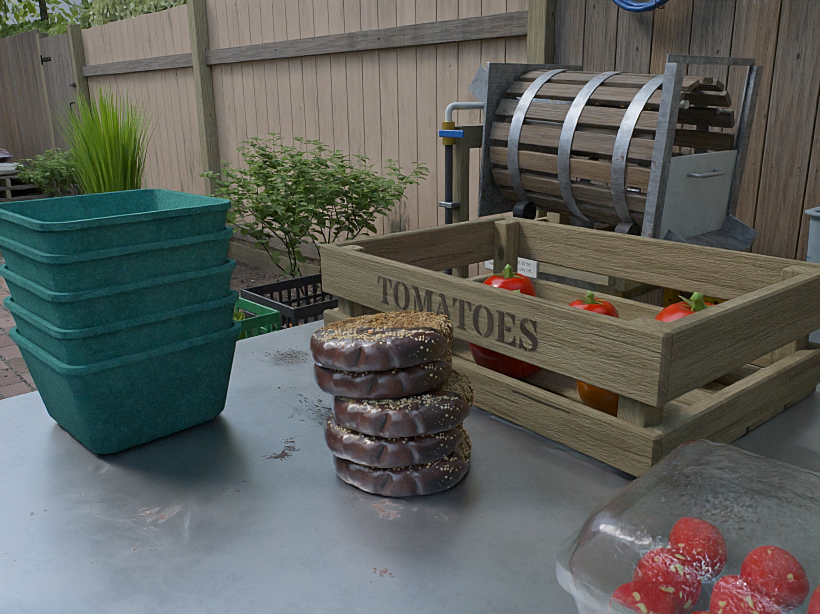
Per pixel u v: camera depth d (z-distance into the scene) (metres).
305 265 4.423
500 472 0.408
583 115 1.988
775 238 2.270
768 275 0.524
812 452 0.425
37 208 0.463
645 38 2.460
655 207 1.833
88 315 0.394
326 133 4.020
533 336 0.426
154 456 0.432
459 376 0.411
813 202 2.165
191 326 0.440
